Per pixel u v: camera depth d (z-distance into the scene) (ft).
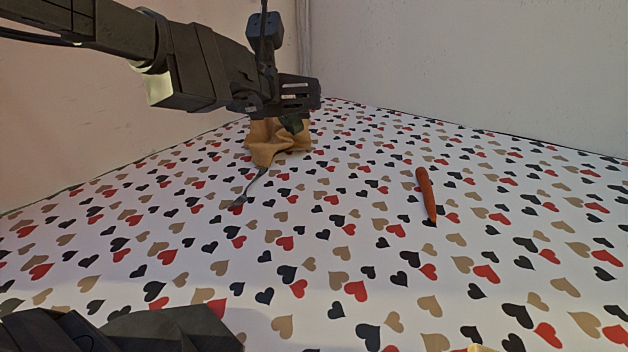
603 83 1.972
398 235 1.507
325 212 1.692
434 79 2.717
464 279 1.259
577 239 1.437
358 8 2.858
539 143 2.362
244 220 1.656
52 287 1.301
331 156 2.297
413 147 2.382
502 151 2.266
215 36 0.733
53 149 1.873
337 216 1.657
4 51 1.547
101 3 0.463
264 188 1.935
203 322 1.102
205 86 0.671
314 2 3.155
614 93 1.958
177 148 2.531
